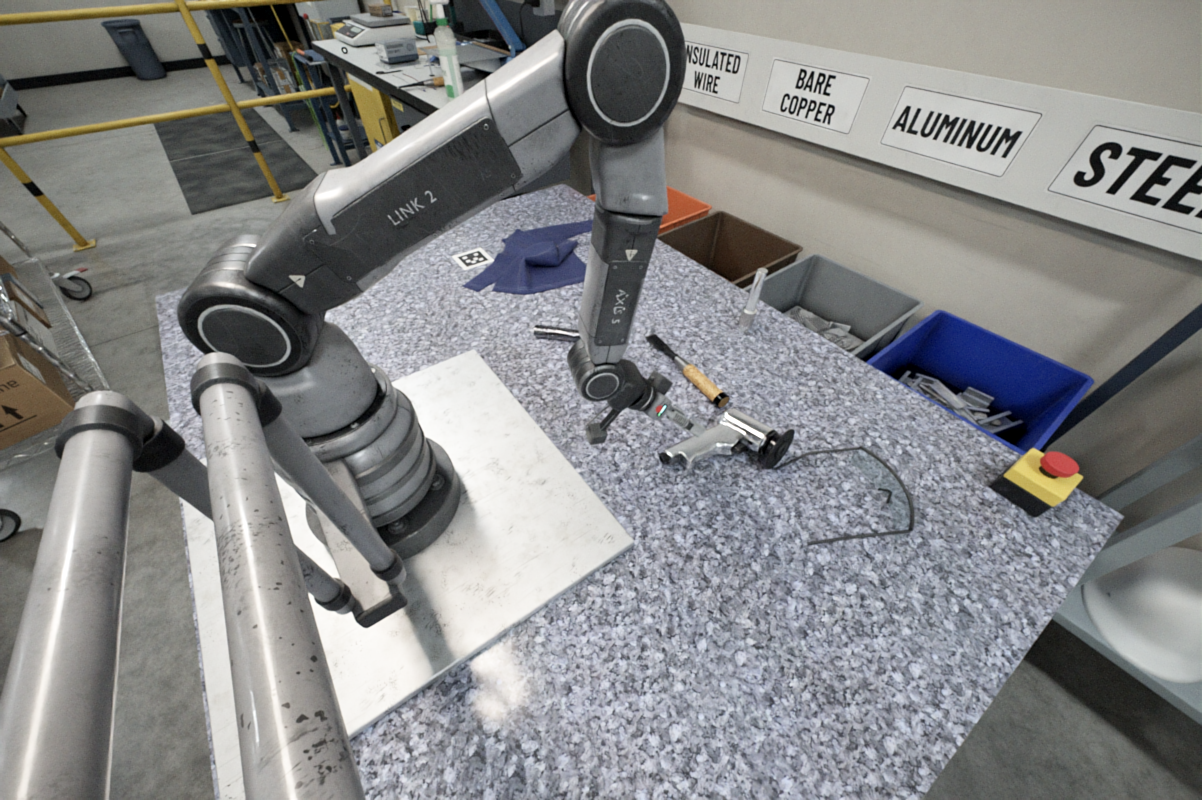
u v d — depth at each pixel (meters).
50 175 3.462
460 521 0.640
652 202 0.358
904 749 0.479
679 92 0.297
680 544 0.635
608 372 0.493
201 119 4.377
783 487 0.697
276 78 3.974
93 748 0.093
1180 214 0.827
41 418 1.402
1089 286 1.019
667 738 0.486
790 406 0.812
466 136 0.301
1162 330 0.962
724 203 1.677
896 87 1.065
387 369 0.880
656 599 0.584
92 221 2.943
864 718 0.497
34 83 5.173
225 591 0.111
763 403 0.817
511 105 0.292
